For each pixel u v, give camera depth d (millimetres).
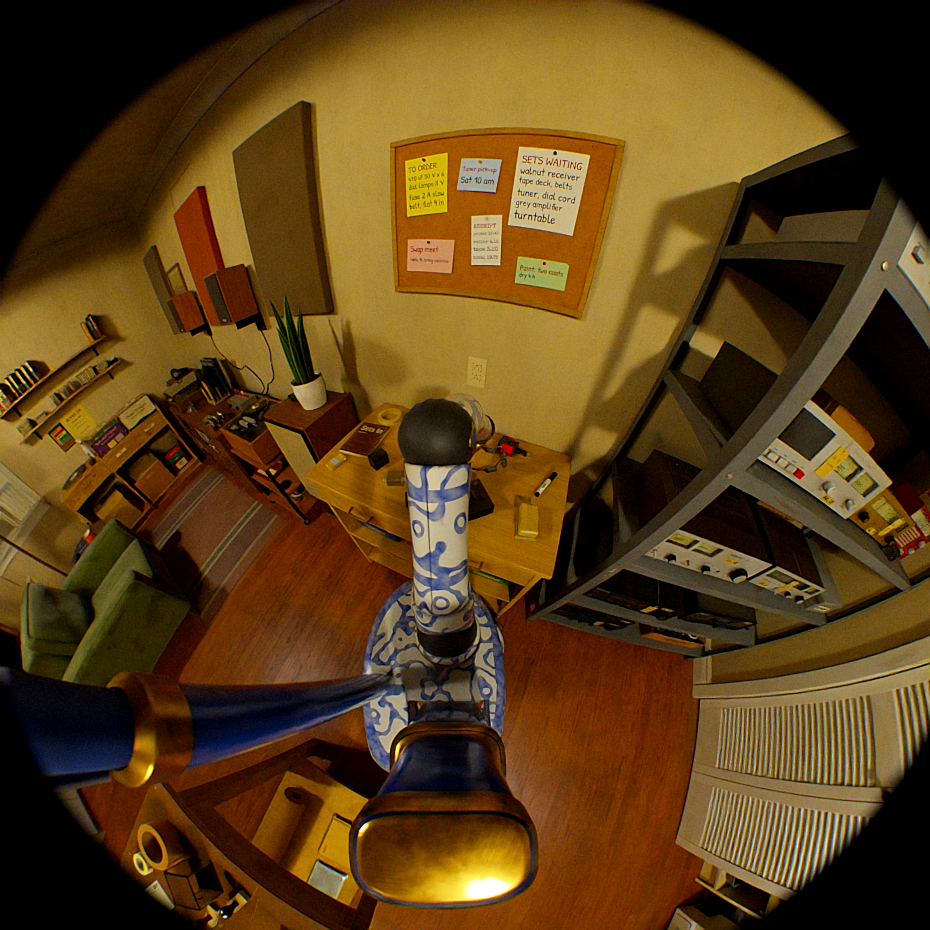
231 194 382
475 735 261
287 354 752
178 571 1082
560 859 396
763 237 192
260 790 469
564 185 314
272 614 1092
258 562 1274
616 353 593
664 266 373
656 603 706
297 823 327
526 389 800
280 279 668
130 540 770
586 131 200
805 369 129
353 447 836
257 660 909
